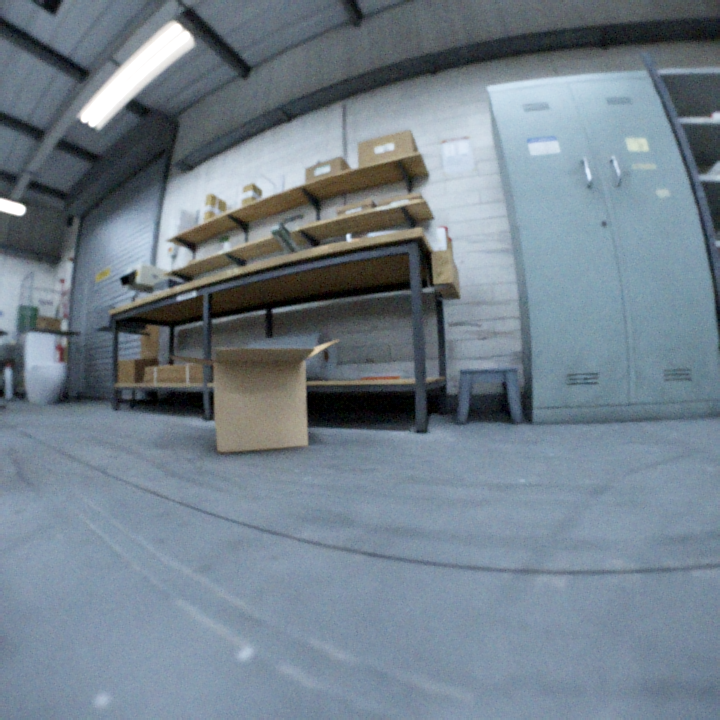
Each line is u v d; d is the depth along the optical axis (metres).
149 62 1.707
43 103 2.441
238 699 0.163
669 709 0.108
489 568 0.334
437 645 0.222
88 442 1.030
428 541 0.420
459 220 1.939
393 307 2.112
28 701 0.114
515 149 1.345
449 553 0.382
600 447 0.811
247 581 0.324
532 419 1.341
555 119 1.252
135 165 3.365
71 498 0.496
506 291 1.827
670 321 1.075
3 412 1.816
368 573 0.348
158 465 0.802
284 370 1.077
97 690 0.142
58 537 0.347
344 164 2.052
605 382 1.201
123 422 1.628
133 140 3.053
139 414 2.064
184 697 0.156
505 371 1.407
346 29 2.318
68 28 1.705
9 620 0.176
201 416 2.014
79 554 0.319
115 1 1.639
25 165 3.171
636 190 1.115
